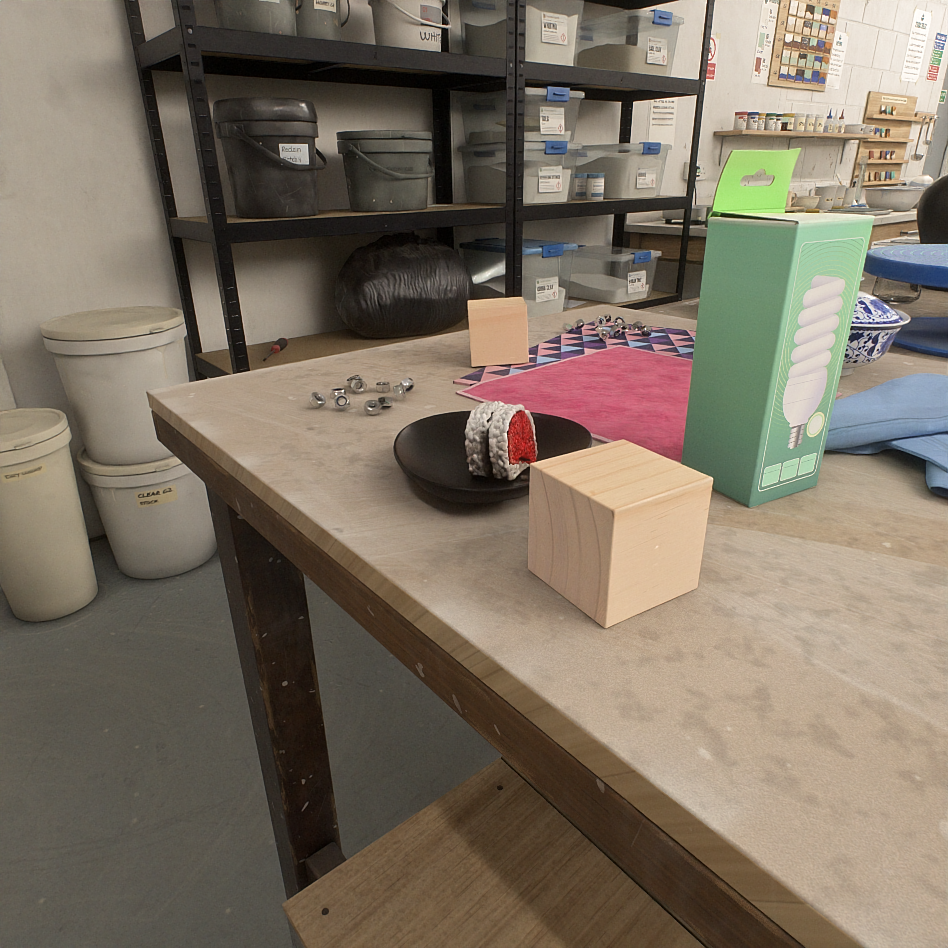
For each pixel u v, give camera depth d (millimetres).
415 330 2377
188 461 599
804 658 284
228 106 1820
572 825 857
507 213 2377
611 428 532
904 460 471
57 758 1425
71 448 2140
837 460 473
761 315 371
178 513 1997
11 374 1978
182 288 2166
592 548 297
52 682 1640
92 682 1638
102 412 1819
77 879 1179
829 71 4152
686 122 3480
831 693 264
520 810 878
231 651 1737
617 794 246
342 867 810
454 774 1371
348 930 742
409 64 1982
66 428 1785
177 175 2088
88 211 1972
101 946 1076
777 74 3816
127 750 1442
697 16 3291
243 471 483
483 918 752
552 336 837
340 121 2354
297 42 1771
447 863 812
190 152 2091
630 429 529
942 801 219
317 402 588
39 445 1688
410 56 1976
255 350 2282
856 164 4692
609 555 288
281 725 778
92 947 1075
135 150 1998
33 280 1941
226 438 531
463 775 1369
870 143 4722
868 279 1326
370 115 2415
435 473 437
